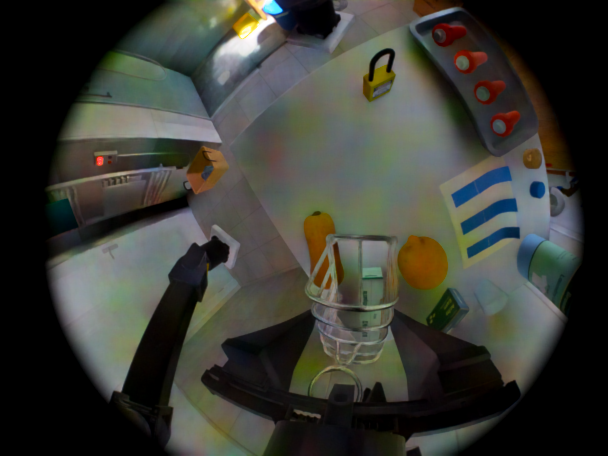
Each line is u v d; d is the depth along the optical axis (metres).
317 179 0.244
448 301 0.218
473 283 0.216
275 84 0.901
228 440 0.183
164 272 1.081
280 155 0.246
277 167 0.255
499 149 0.123
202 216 1.561
